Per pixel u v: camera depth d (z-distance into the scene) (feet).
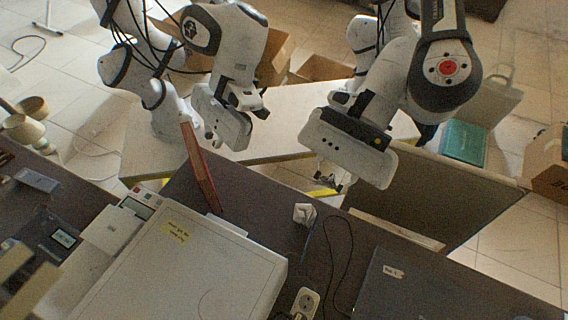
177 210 2.188
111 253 1.988
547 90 7.468
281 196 2.839
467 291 2.300
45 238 2.905
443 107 1.404
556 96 7.347
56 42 8.214
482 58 8.195
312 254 2.521
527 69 7.950
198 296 1.851
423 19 1.491
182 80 7.406
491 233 5.215
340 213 2.748
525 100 7.236
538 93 7.396
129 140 3.681
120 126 6.479
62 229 2.960
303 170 5.907
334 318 2.242
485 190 2.440
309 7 9.600
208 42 1.792
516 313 2.286
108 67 2.642
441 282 2.335
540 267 4.888
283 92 4.248
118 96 7.031
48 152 5.977
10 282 2.701
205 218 2.157
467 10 9.290
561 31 9.078
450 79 1.326
